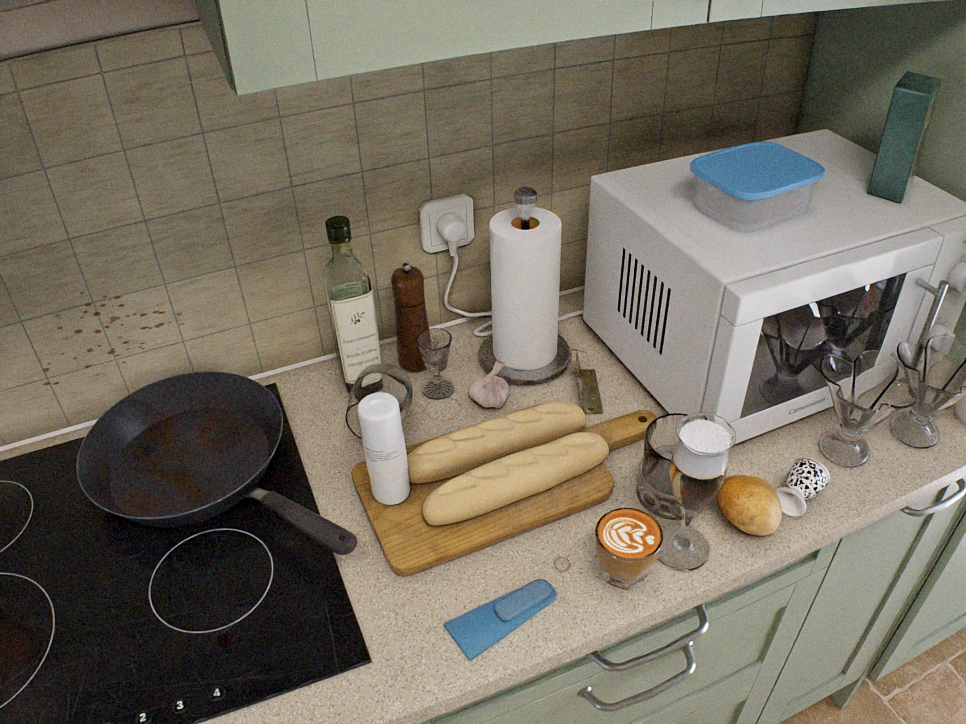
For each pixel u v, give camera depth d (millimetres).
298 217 1066
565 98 1127
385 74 998
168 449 1052
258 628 833
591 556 909
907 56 1083
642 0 729
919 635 1501
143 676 785
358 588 881
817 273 891
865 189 1059
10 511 969
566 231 1272
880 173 1019
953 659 1710
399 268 1114
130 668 792
